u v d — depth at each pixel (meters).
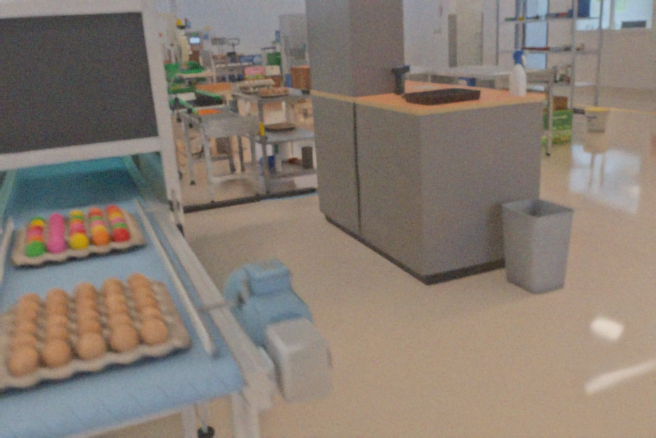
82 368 0.951
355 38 3.735
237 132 5.057
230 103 6.014
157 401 0.912
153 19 1.857
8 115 1.786
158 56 1.886
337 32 3.888
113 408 0.892
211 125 4.964
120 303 1.109
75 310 1.094
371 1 3.718
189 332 1.091
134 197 2.052
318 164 4.565
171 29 10.198
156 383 0.936
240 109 7.609
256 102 5.351
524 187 3.495
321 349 0.971
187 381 0.938
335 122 4.145
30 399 0.914
